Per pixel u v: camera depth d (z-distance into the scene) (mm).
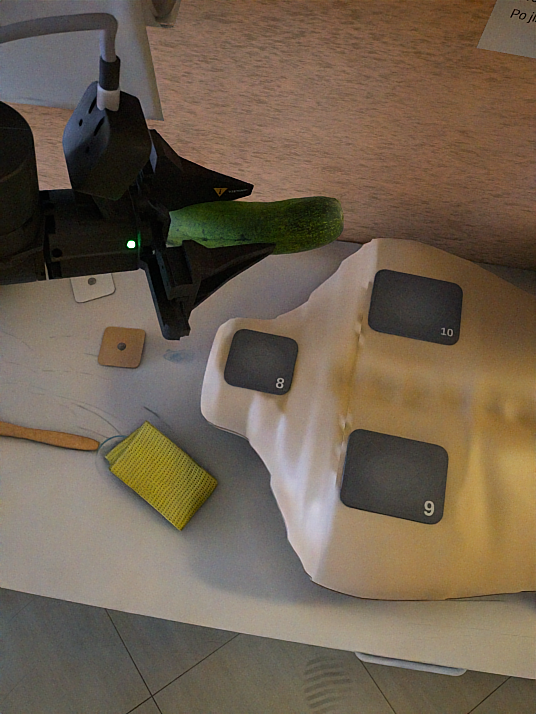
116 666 1263
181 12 449
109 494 578
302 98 513
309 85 498
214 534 565
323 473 475
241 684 1255
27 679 1246
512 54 435
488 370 513
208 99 532
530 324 543
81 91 356
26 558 552
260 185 639
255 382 513
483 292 548
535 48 426
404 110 506
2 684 1241
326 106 517
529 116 488
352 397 501
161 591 543
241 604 540
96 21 232
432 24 424
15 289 669
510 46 429
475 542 461
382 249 570
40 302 663
